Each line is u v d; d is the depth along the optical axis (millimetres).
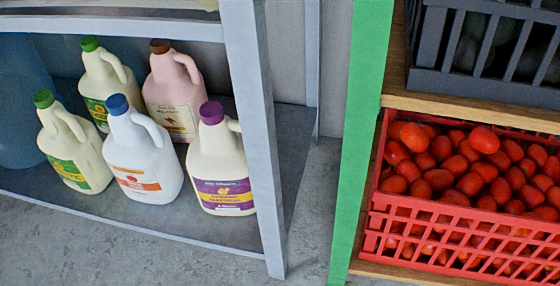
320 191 1136
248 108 546
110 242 1069
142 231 978
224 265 1018
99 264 1030
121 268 1022
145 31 486
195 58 1132
